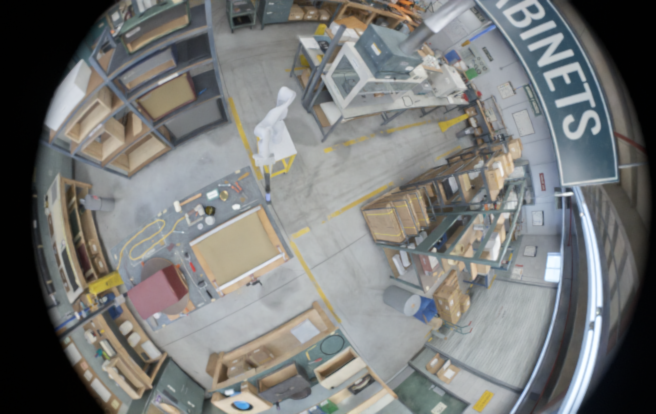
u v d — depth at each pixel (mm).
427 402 2135
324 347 1661
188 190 1872
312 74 2002
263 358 1839
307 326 2249
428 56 1841
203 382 1537
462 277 4391
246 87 2217
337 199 2803
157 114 1072
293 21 2545
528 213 4492
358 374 1567
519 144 2667
